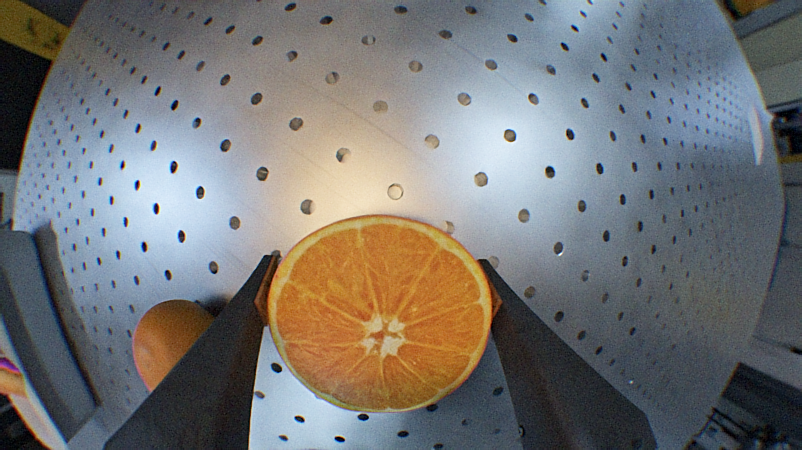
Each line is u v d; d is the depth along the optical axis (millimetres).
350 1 95
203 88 96
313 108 101
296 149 102
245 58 95
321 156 103
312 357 79
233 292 108
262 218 105
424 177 106
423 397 83
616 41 100
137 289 105
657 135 109
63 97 78
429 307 80
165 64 91
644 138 109
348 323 78
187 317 79
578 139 107
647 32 99
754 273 146
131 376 111
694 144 113
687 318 129
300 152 103
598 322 119
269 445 119
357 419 118
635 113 107
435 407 121
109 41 78
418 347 81
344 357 80
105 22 73
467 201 108
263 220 105
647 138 109
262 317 74
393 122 103
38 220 88
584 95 105
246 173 102
